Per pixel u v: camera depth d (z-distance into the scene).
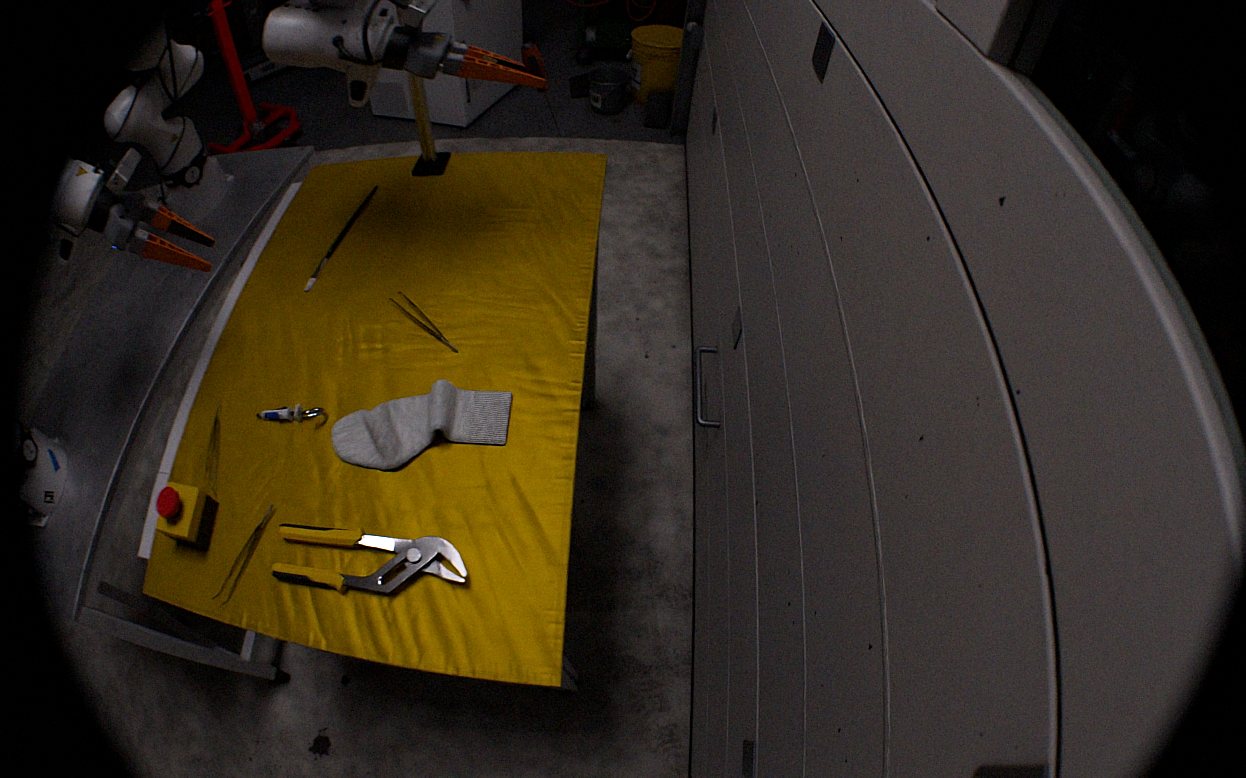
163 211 0.522
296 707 1.159
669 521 1.517
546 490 0.639
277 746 1.090
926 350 0.393
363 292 0.763
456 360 0.715
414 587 0.571
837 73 0.549
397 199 0.867
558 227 0.844
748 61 1.035
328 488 0.615
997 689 0.253
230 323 0.724
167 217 0.521
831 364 0.600
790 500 0.715
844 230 0.563
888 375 0.459
